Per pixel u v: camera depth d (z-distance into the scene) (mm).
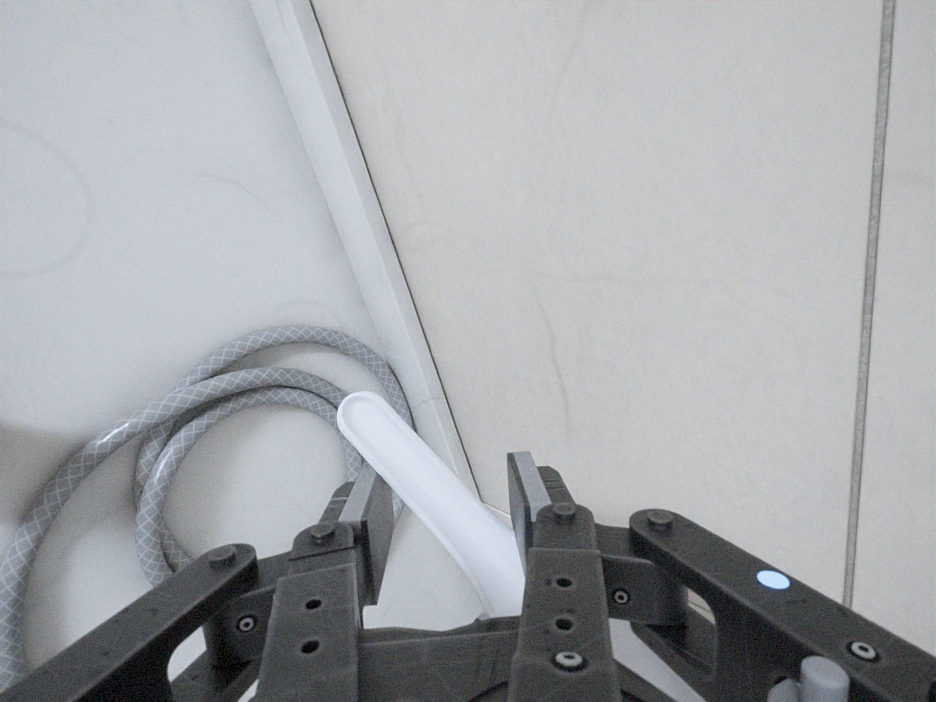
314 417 412
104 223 301
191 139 325
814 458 233
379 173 357
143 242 315
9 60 264
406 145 323
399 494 136
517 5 227
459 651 72
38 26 270
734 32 177
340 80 337
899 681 61
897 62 153
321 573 83
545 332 317
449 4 251
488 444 434
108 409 315
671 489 307
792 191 188
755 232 203
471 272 339
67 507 307
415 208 348
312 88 333
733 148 194
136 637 78
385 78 307
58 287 290
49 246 285
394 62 296
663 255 236
